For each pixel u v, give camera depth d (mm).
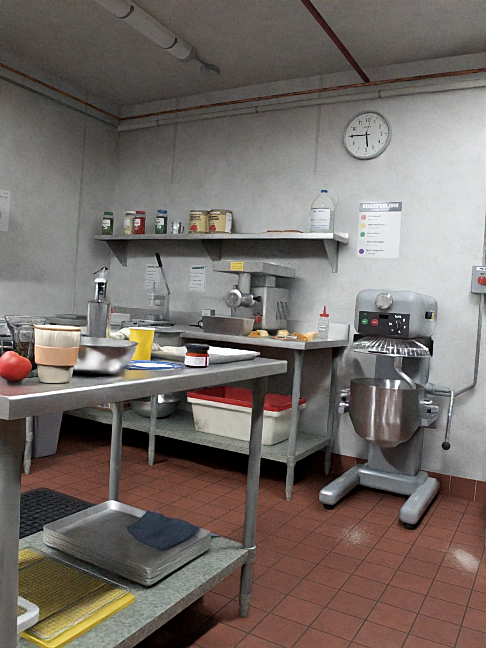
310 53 3400
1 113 3602
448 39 3079
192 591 1546
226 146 4074
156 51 3506
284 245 3834
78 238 4290
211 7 2926
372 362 3521
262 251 3919
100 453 3722
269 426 3244
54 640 1242
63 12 3052
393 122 3461
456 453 3261
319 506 2988
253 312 3480
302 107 3773
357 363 3570
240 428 3348
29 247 3894
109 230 4299
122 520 1899
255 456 1832
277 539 2522
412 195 3402
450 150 3289
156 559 1626
